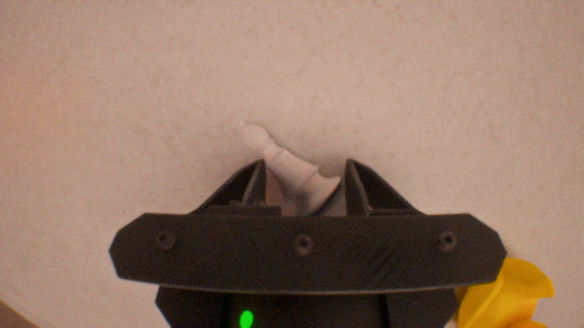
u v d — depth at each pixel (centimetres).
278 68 13.4
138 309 18.2
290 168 12.6
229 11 12.6
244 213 7.1
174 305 7.8
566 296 17.8
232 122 14.2
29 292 18.8
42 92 13.8
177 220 6.6
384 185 11.1
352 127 14.2
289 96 13.8
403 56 13.1
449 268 5.3
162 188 15.3
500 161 14.5
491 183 14.9
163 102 14.0
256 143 13.1
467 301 15.1
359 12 12.5
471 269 5.2
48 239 16.8
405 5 12.3
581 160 14.3
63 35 12.8
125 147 14.7
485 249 5.5
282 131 14.3
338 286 5.3
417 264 5.5
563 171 14.5
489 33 12.5
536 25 12.1
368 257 5.7
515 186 14.9
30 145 14.8
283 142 14.5
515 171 14.6
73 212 16.0
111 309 18.4
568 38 12.1
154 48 13.2
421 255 5.6
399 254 5.7
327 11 12.6
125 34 12.9
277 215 7.0
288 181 12.5
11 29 12.5
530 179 14.7
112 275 17.4
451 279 5.1
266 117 14.1
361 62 13.2
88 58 13.2
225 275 5.5
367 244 5.9
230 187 11.8
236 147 14.6
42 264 17.6
